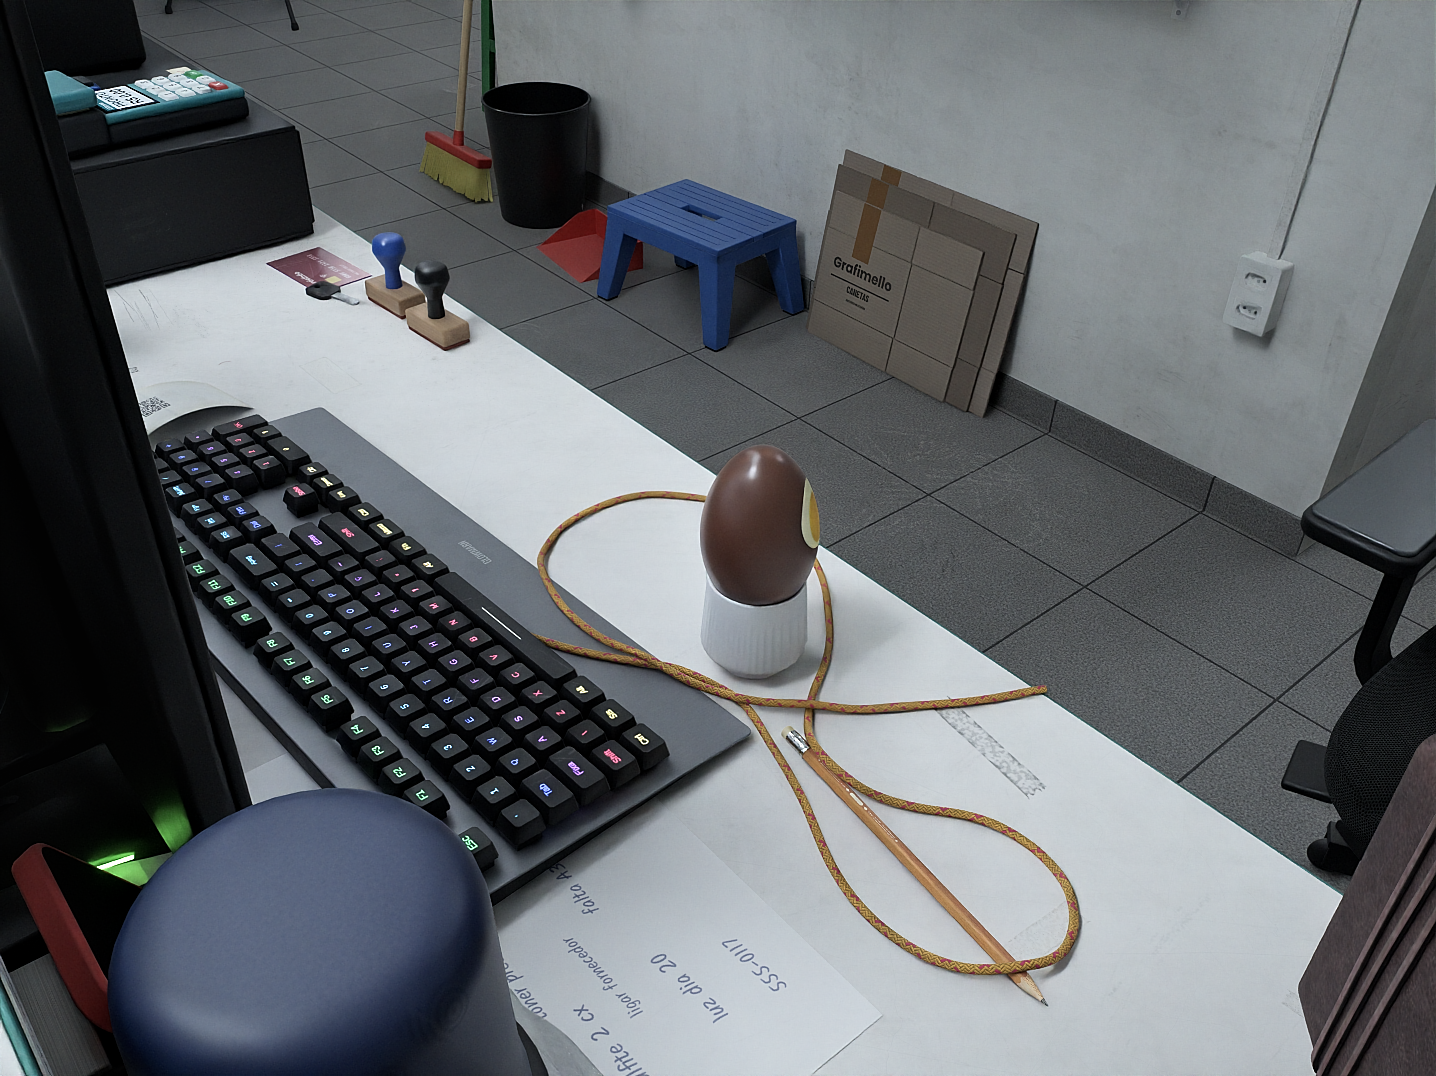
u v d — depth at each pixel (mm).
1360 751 1099
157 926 221
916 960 545
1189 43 1936
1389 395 2141
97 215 1030
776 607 651
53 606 425
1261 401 2066
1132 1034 518
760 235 2632
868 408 2485
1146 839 603
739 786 624
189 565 705
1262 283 1954
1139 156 2072
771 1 2588
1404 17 1692
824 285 2680
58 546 403
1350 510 1047
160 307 1039
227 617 676
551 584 734
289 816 242
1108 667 1874
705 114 2882
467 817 582
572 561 771
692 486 842
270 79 4152
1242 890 580
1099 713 1793
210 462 804
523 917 557
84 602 405
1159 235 2098
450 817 581
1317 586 2050
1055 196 2228
